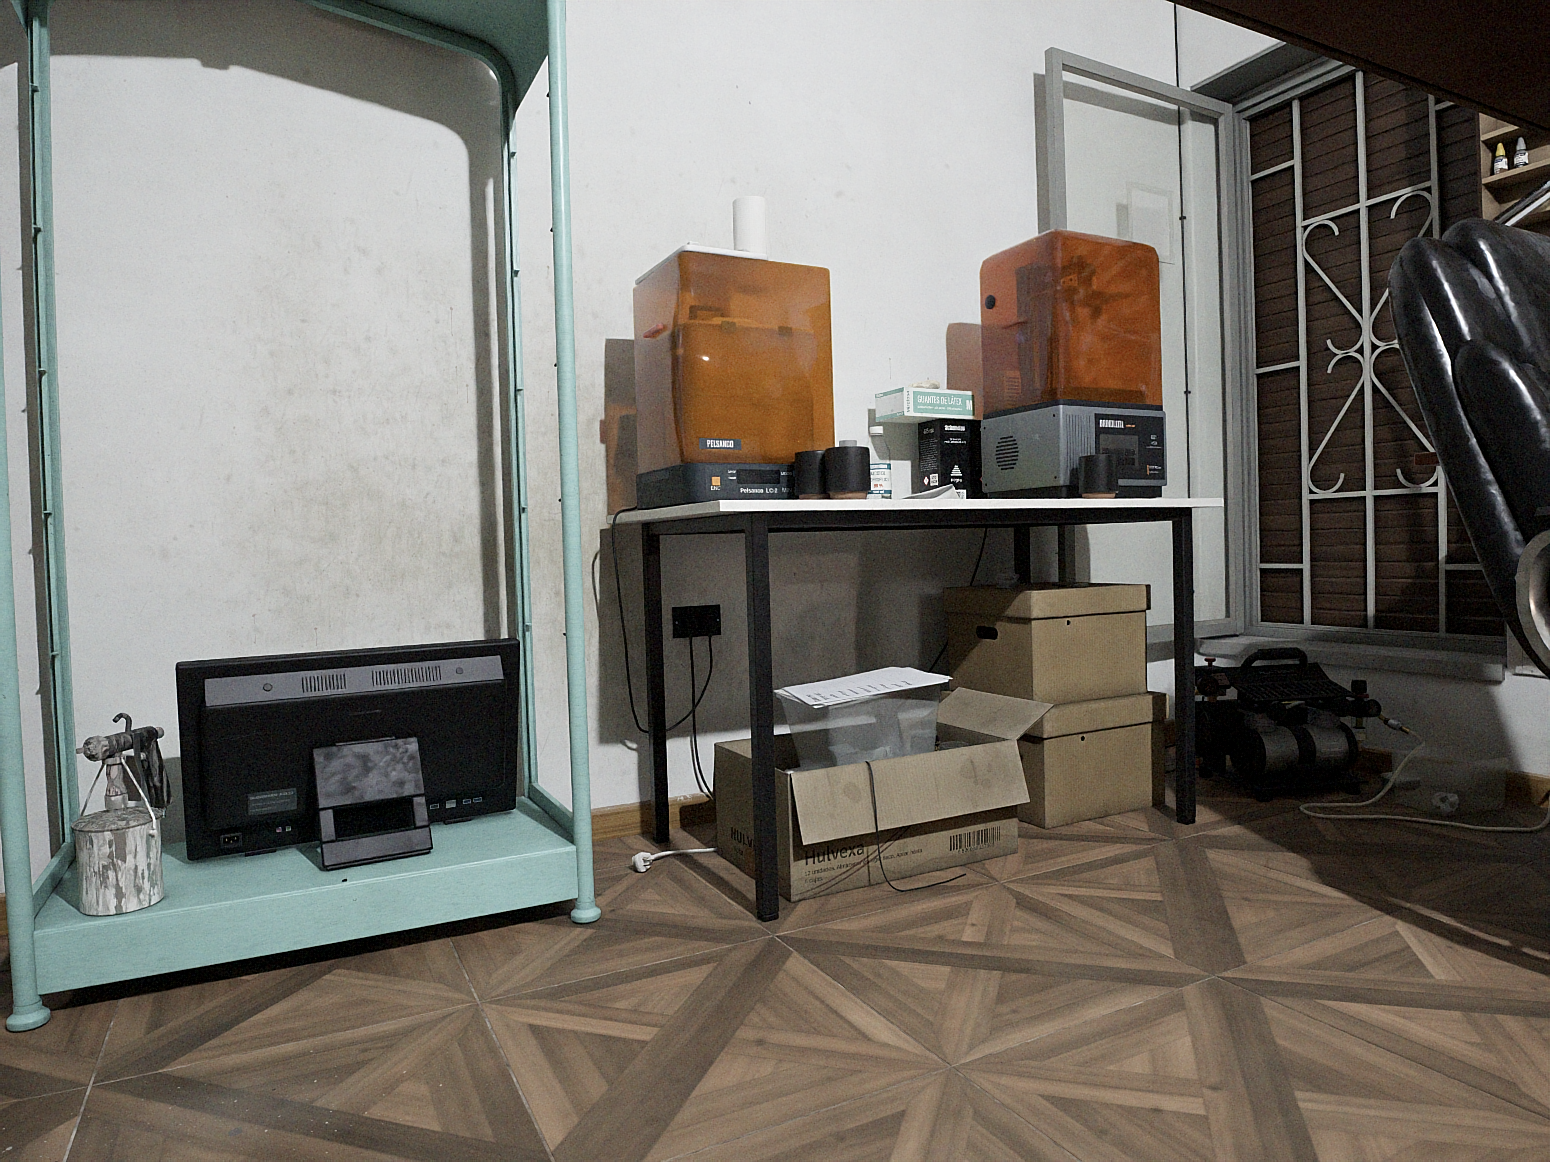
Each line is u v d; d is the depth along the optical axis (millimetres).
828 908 1724
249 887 1504
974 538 2645
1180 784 2152
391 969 1510
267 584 1867
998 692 2281
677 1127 1075
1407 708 2451
